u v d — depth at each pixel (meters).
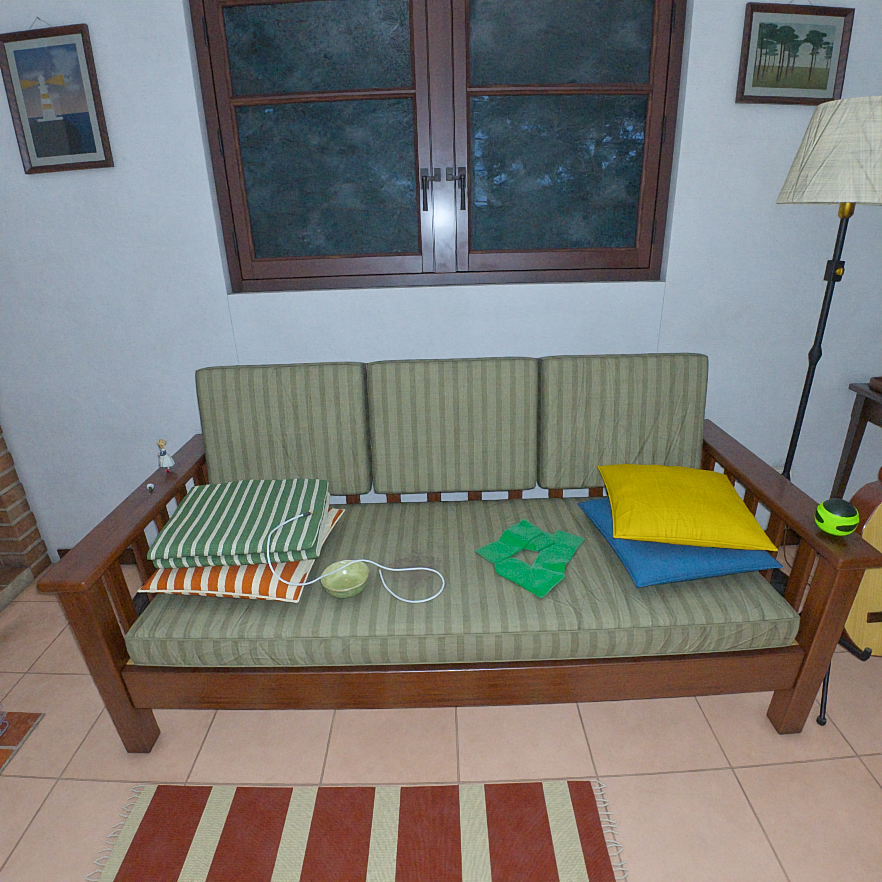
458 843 1.134
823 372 1.861
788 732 1.343
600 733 1.389
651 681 1.267
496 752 1.350
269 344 1.806
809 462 2.006
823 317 1.534
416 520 1.621
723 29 1.445
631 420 1.649
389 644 1.218
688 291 1.746
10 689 1.545
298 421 1.646
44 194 1.602
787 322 1.788
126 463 1.982
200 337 1.794
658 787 1.240
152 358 1.821
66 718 1.452
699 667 1.251
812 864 1.050
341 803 1.225
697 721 1.406
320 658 1.233
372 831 1.162
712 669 1.255
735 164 1.590
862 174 1.251
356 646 1.218
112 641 1.226
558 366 1.621
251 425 1.647
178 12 1.418
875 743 1.300
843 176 1.277
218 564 1.242
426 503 1.731
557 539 1.493
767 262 1.708
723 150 1.575
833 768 1.249
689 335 1.805
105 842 1.137
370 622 1.227
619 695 1.284
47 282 1.711
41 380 1.847
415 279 1.774
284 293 1.739
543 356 1.832
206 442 1.669
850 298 1.755
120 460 1.976
